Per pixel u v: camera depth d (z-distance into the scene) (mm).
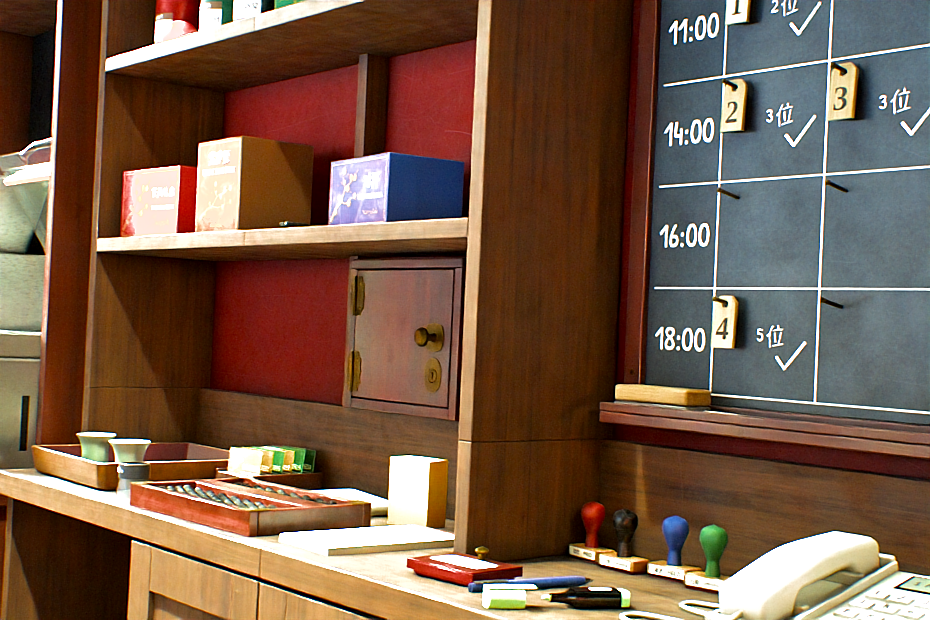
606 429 1534
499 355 1426
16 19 2755
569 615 1173
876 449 1184
